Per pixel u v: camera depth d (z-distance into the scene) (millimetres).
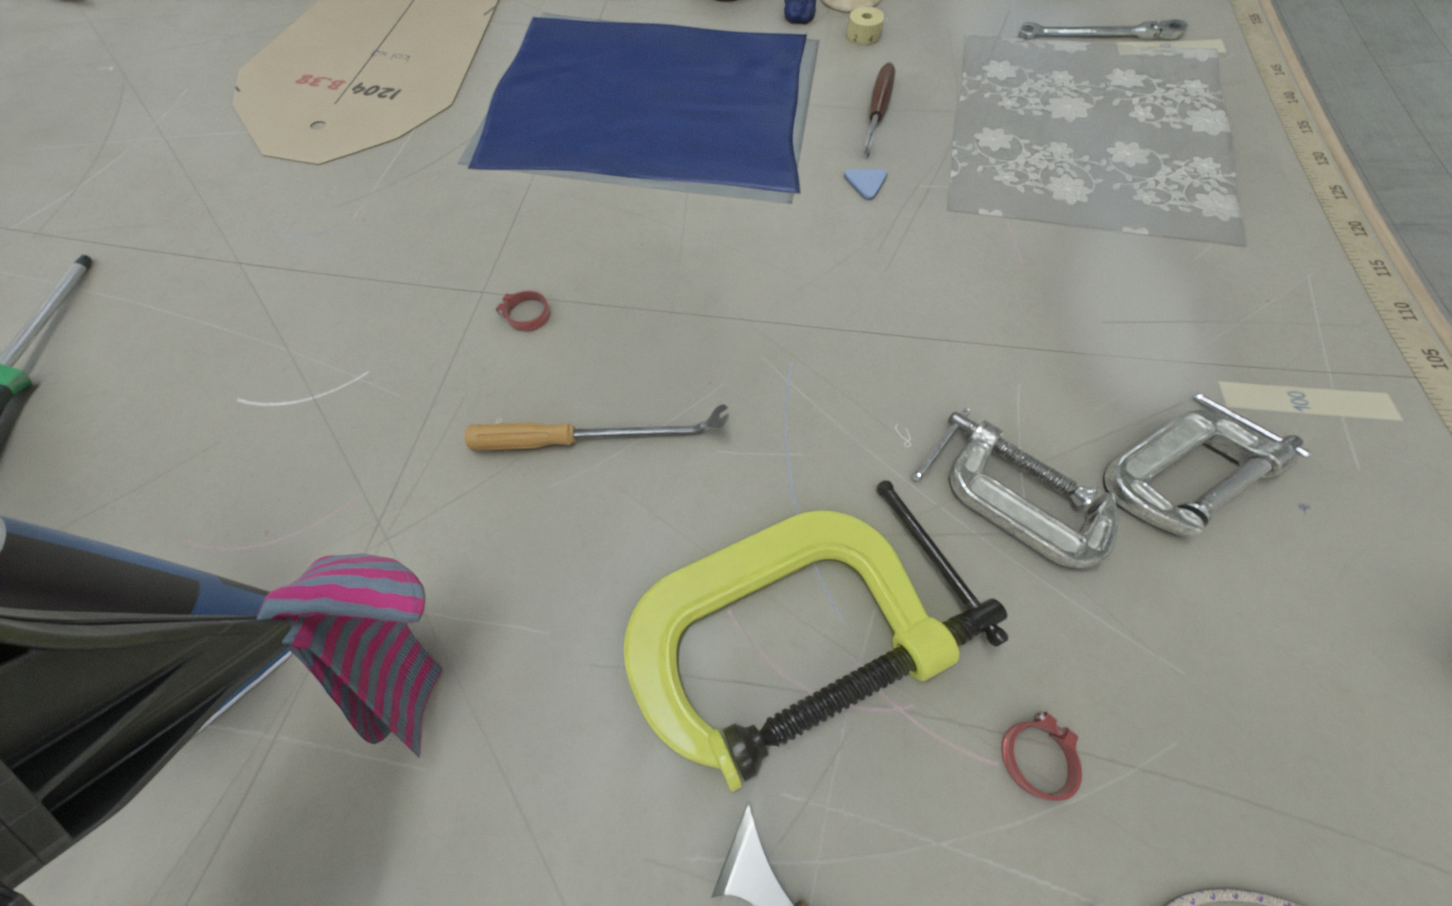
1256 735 344
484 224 554
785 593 382
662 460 430
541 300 502
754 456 431
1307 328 483
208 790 334
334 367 473
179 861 320
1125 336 483
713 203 567
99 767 191
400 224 554
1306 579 386
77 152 592
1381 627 373
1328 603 379
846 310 499
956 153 599
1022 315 495
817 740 340
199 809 330
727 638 368
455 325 494
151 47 677
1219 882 312
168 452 436
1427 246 1754
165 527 408
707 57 687
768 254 533
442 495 418
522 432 419
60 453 436
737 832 310
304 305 505
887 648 365
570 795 328
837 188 576
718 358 475
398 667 322
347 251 536
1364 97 2075
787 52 690
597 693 353
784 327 491
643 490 418
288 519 410
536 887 309
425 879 312
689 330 490
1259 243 529
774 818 322
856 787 329
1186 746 340
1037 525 388
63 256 528
